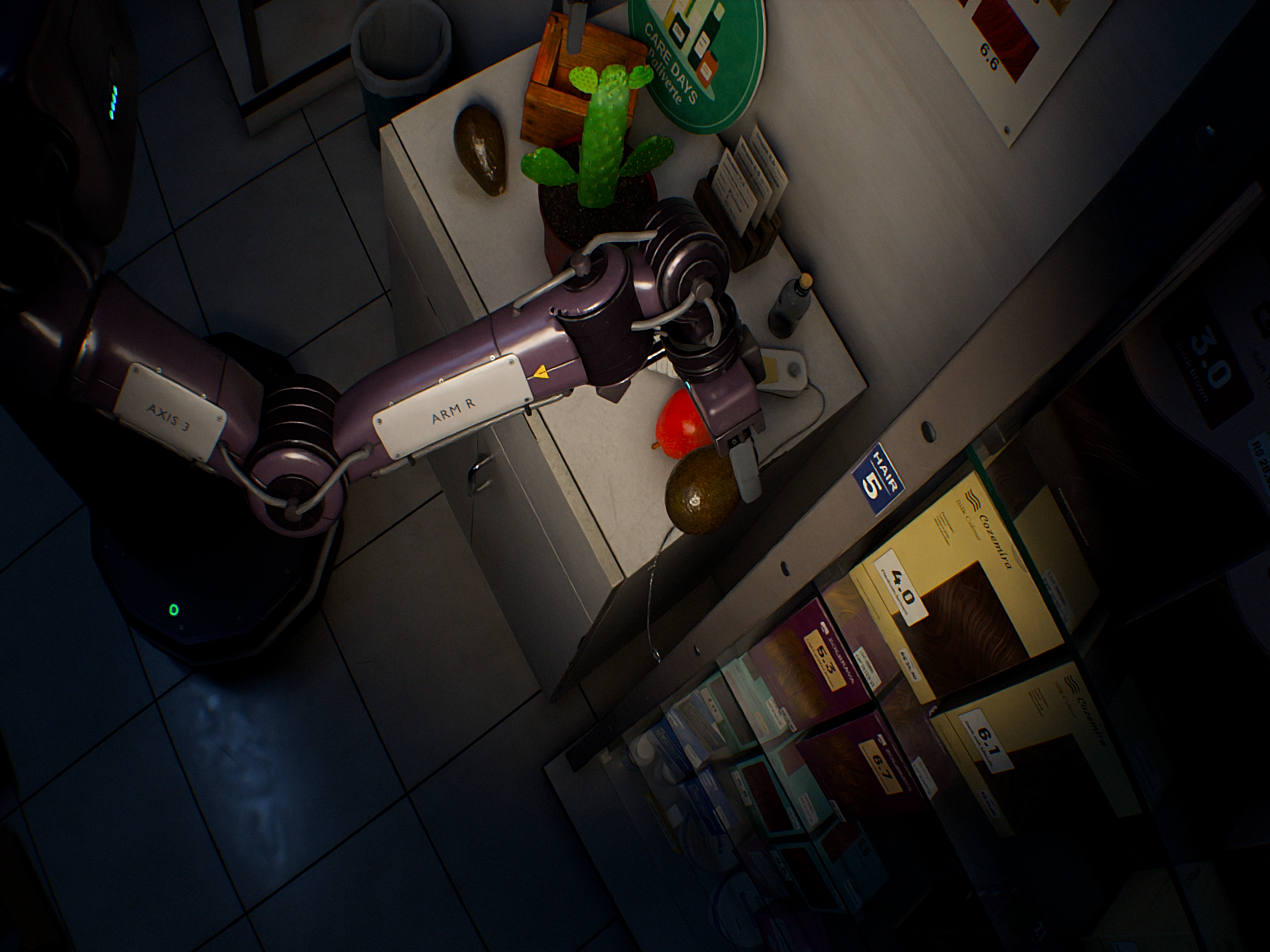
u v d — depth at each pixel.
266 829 1.667
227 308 1.939
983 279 0.960
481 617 1.877
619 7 1.297
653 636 1.941
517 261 1.145
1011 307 0.340
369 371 1.970
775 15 1.075
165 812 1.626
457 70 2.101
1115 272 0.286
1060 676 0.445
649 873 1.678
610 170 1.016
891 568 0.551
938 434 0.413
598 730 1.352
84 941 1.506
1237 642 0.322
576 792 1.693
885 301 1.129
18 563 1.677
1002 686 0.502
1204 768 0.363
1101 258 0.289
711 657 0.801
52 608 1.673
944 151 0.931
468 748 1.799
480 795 1.779
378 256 2.048
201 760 1.673
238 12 2.011
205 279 1.946
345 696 1.775
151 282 1.915
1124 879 0.573
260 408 0.714
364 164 2.106
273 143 2.074
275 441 0.694
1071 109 0.757
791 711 0.788
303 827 1.685
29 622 1.651
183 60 2.089
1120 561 0.379
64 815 1.566
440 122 1.180
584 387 1.117
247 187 2.029
